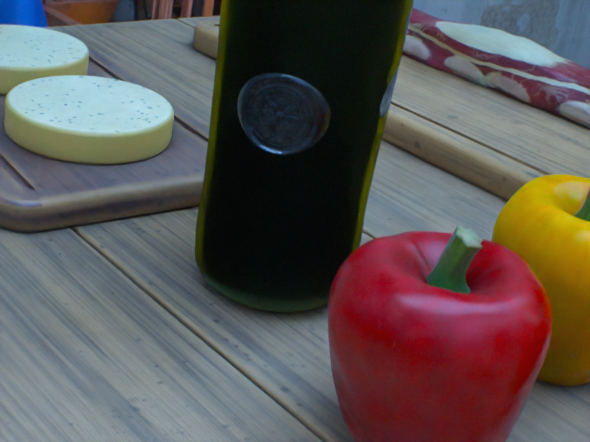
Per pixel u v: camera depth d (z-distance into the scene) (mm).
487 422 348
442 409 343
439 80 800
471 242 349
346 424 378
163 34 874
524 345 337
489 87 799
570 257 408
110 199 524
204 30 830
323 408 411
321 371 435
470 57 800
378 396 349
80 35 834
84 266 484
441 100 751
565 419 430
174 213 554
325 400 416
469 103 756
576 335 422
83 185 525
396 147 706
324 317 478
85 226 522
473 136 687
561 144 704
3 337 418
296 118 419
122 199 529
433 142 680
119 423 380
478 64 797
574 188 452
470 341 331
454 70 816
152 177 549
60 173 534
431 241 379
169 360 424
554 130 731
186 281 488
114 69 708
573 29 2241
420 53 836
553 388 452
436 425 347
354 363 350
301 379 427
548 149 689
